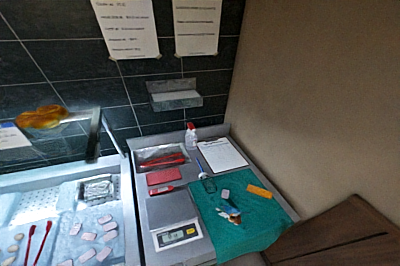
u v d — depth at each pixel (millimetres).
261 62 802
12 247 690
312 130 648
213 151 1100
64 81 816
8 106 825
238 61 970
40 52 708
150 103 1046
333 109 555
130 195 862
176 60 897
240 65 962
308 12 547
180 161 1006
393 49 395
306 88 624
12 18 614
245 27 840
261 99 873
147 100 1024
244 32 857
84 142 1120
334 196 636
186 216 717
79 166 1002
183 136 1121
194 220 719
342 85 513
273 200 838
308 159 700
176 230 689
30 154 1066
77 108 934
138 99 1002
